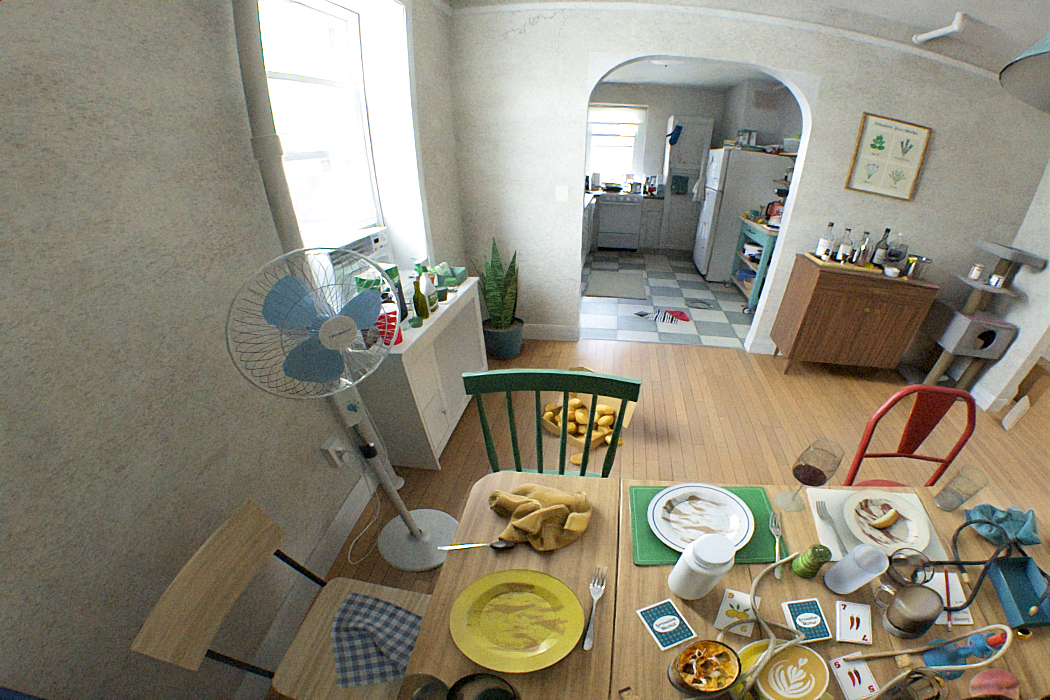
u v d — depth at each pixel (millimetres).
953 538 694
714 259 4068
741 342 3022
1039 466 1806
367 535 1479
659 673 518
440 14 1391
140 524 629
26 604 357
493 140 2001
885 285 2029
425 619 585
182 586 515
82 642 435
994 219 1920
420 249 1955
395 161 1629
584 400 2164
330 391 902
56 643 385
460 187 2212
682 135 4087
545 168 2109
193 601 531
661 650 552
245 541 669
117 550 564
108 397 569
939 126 1612
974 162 1706
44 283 414
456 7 1443
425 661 521
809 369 2704
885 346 2312
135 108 455
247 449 969
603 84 4140
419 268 1480
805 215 2148
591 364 2665
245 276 893
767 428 2130
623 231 5005
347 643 748
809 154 1887
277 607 1034
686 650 489
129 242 557
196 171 655
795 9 1317
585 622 596
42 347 430
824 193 2034
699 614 606
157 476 684
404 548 1408
